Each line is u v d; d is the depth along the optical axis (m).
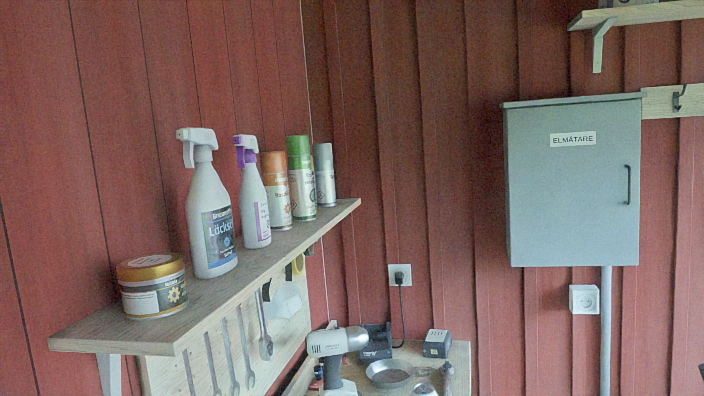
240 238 1.170
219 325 1.039
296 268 1.360
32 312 0.627
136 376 0.817
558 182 1.472
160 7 0.923
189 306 0.728
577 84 1.572
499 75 1.633
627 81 1.539
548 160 1.467
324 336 1.268
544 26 1.576
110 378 0.734
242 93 1.251
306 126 1.738
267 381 1.264
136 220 0.835
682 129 1.528
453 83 1.670
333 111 1.763
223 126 1.147
